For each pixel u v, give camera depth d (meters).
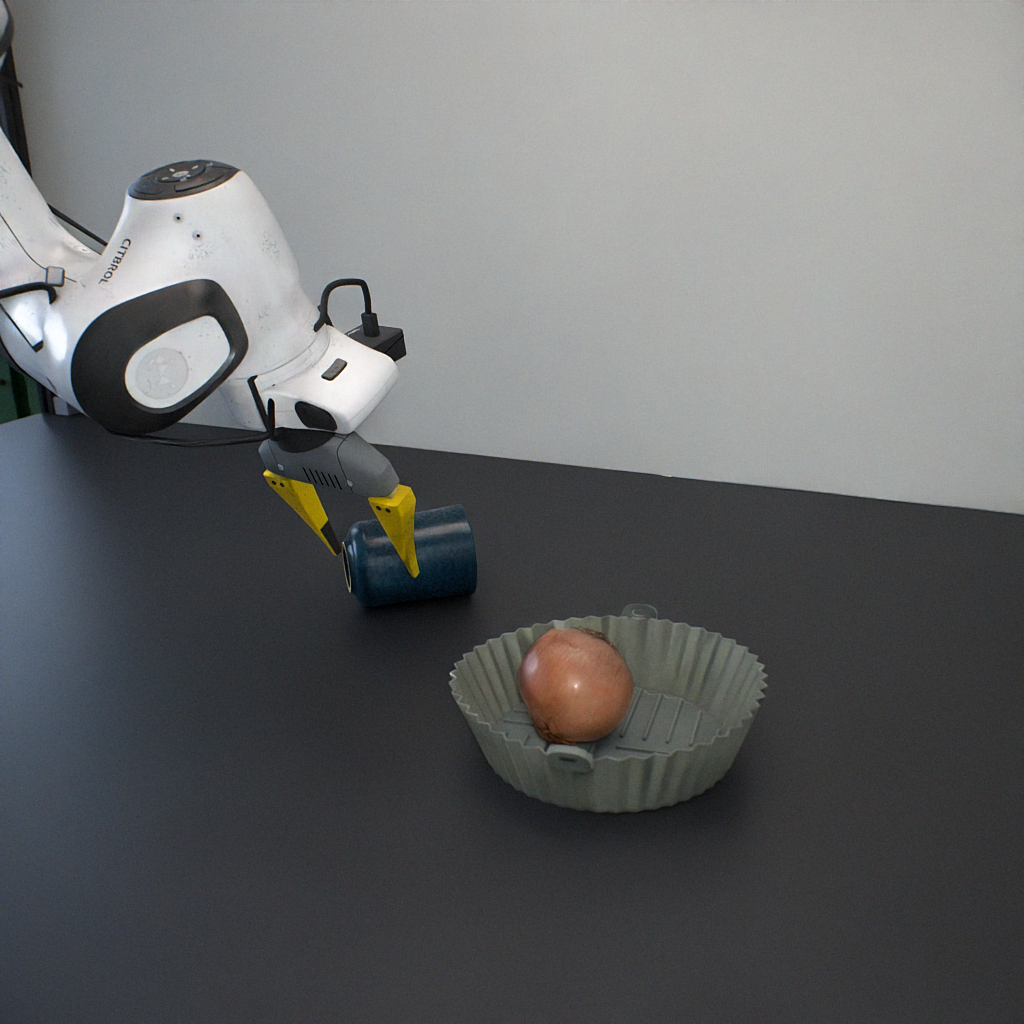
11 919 0.573
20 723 0.771
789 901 0.568
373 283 1.398
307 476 0.856
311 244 1.424
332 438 0.820
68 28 1.502
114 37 1.471
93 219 1.583
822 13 1.073
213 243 0.683
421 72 1.284
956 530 1.085
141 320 0.661
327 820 0.649
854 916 0.555
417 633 0.894
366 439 1.475
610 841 0.621
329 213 1.398
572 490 1.247
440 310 1.365
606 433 1.310
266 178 1.426
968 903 0.562
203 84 1.428
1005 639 0.851
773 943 0.539
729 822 0.635
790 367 1.188
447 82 1.272
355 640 0.885
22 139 1.589
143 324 0.661
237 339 0.705
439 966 0.530
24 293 0.714
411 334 1.394
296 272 0.740
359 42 1.309
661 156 1.185
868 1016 0.492
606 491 1.240
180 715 0.775
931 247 1.089
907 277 1.108
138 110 1.488
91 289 0.671
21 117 1.583
